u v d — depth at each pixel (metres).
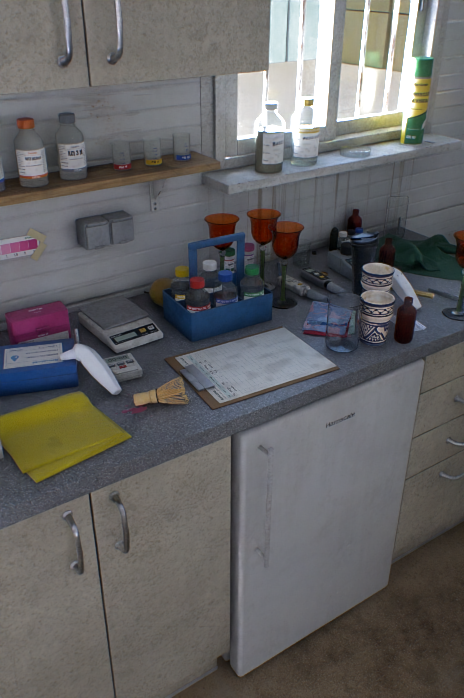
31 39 1.129
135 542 1.366
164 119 1.652
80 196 1.613
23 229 1.568
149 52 1.250
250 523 1.526
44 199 1.566
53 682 1.402
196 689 1.801
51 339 1.564
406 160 2.191
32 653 1.332
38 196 1.422
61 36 1.153
